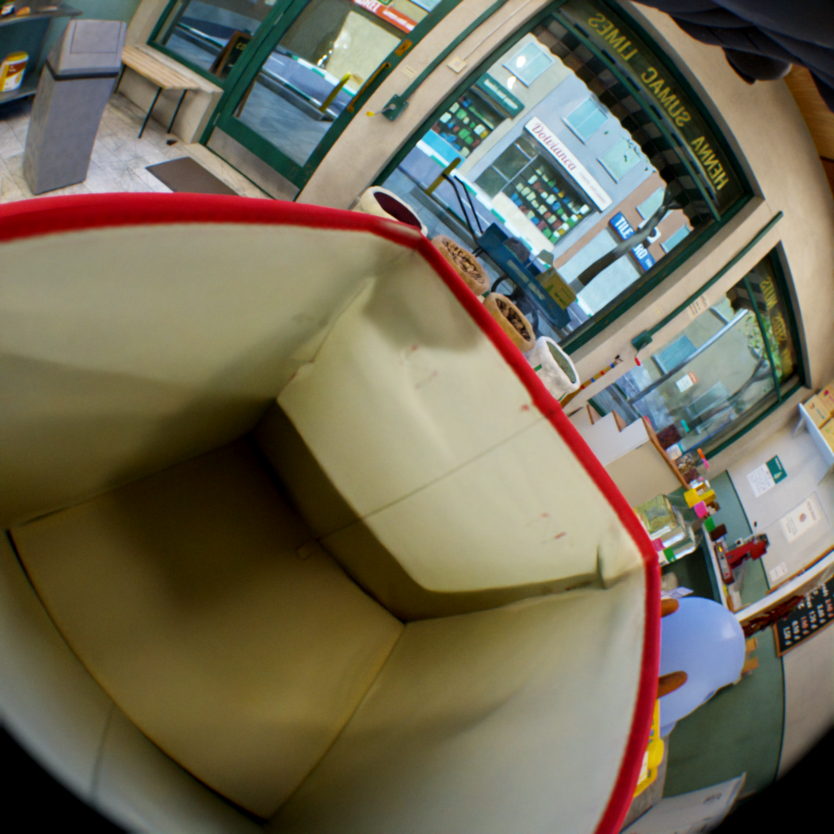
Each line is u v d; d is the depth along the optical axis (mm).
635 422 1993
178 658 138
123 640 116
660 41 1098
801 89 690
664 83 1416
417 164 6877
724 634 417
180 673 129
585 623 158
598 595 175
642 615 132
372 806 71
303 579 270
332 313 228
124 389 124
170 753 67
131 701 84
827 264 1345
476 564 232
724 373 7820
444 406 214
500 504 209
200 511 237
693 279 1820
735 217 1589
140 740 57
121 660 103
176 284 106
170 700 106
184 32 3267
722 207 1782
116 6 877
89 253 65
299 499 302
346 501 273
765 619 585
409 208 1863
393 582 281
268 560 259
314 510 297
